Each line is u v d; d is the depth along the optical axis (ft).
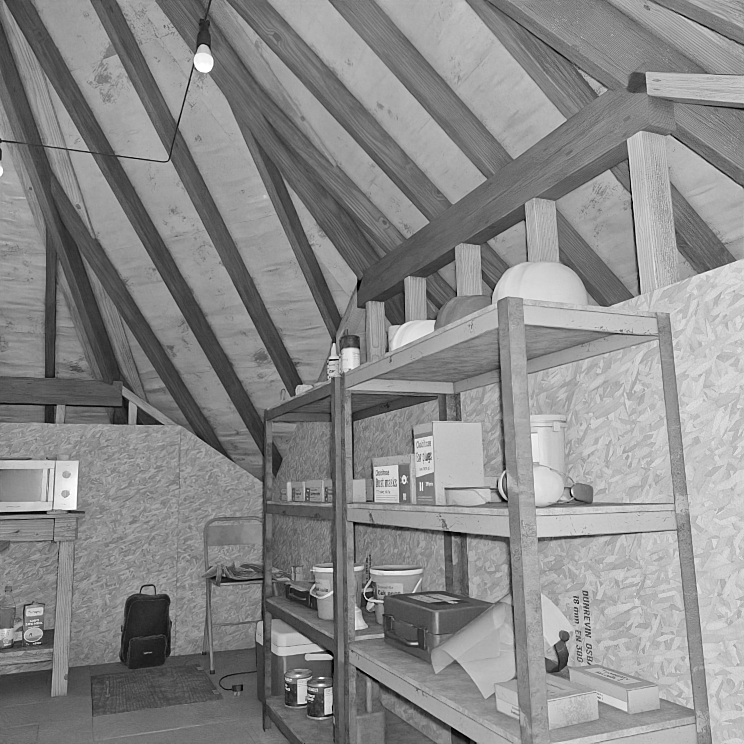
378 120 8.266
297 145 9.298
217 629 13.441
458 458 5.433
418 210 9.001
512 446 4.037
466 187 8.074
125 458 13.321
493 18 5.836
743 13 4.097
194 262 11.602
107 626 12.712
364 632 6.819
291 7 7.826
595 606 5.211
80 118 10.118
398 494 6.075
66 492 11.409
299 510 7.950
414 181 8.331
